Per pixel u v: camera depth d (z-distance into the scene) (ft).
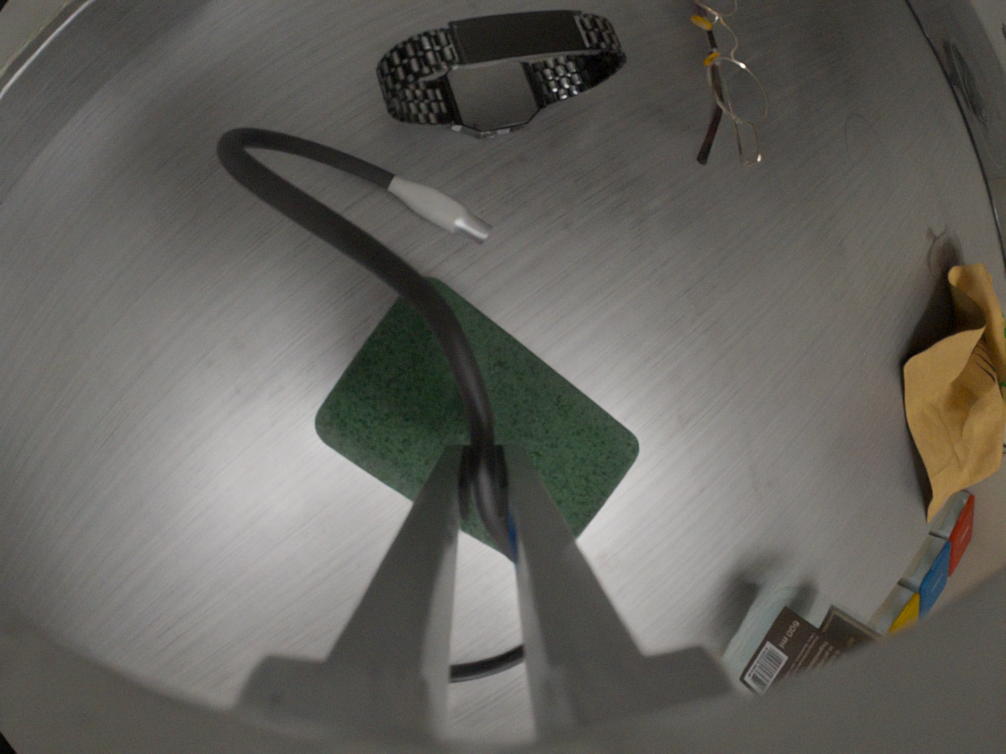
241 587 0.512
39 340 0.390
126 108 0.389
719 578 0.728
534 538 0.202
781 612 0.722
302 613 0.539
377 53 0.480
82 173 0.383
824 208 0.704
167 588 0.479
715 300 0.650
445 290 0.441
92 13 0.240
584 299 0.593
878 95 0.747
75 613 0.426
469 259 0.548
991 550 3.596
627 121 0.580
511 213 0.554
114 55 0.336
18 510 0.387
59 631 0.413
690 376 0.652
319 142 0.480
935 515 1.031
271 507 0.515
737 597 0.752
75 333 0.411
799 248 0.691
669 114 0.596
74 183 0.381
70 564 0.425
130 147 0.403
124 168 0.405
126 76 0.378
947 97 0.892
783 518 0.757
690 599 0.715
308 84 0.463
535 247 0.567
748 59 0.627
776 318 0.689
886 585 0.975
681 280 0.629
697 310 0.642
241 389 0.491
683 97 0.599
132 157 0.407
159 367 0.457
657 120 0.592
